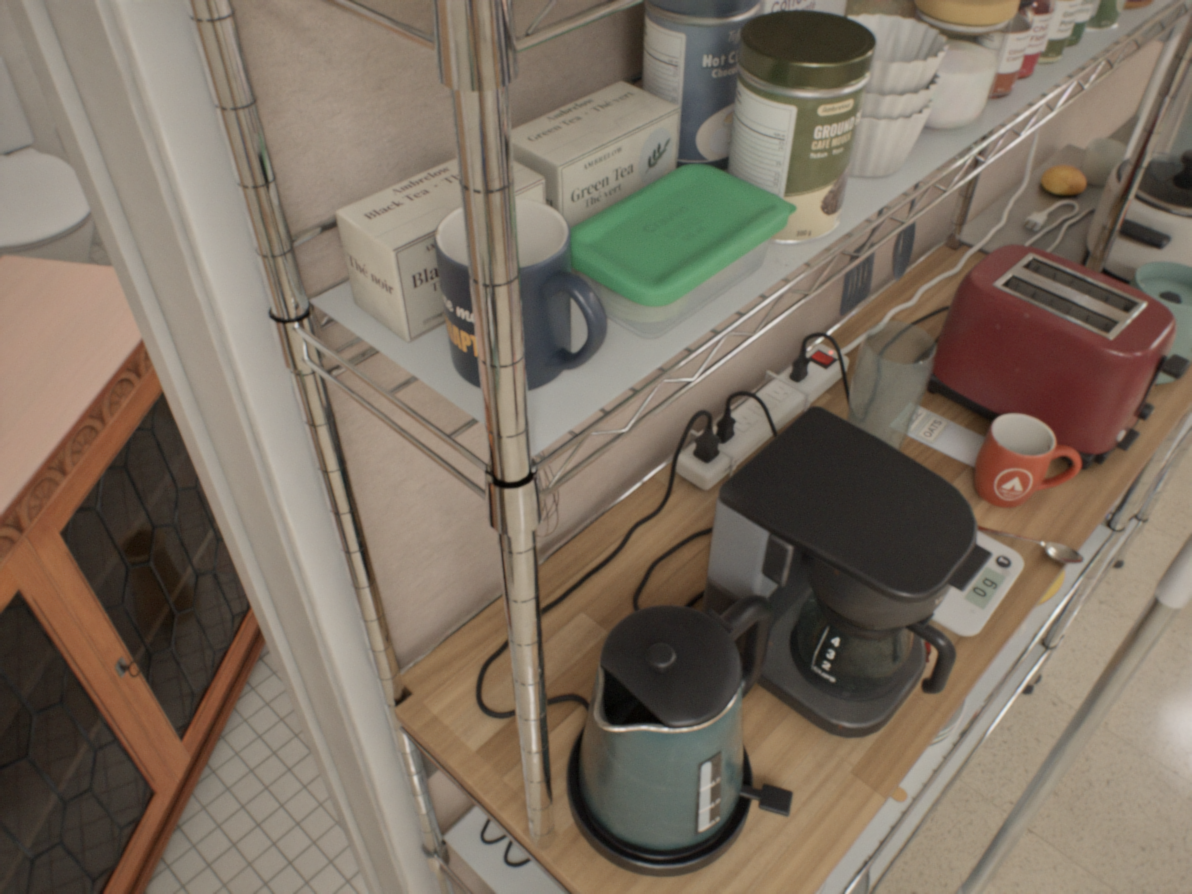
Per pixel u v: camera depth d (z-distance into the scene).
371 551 0.951
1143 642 0.891
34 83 2.985
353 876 1.797
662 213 0.696
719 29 0.739
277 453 0.777
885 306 1.534
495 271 0.472
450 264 0.571
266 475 0.799
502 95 0.416
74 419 1.343
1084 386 1.208
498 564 1.141
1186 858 1.832
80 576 1.423
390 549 0.972
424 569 1.034
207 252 0.643
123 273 0.721
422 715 1.027
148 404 1.536
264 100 0.635
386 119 0.714
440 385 0.638
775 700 1.042
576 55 0.825
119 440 1.473
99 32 0.552
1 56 2.720
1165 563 2.326
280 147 0.661
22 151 2.862
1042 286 1.256
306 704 1.132
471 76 0.400
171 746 1.733
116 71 0.564
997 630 1.107
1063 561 1.173
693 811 0.862
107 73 0.575
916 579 0.845
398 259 0.622
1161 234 1.480
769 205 0.702
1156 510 2.445
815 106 0.678
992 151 0.906
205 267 0.649
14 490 1.250
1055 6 0.947
